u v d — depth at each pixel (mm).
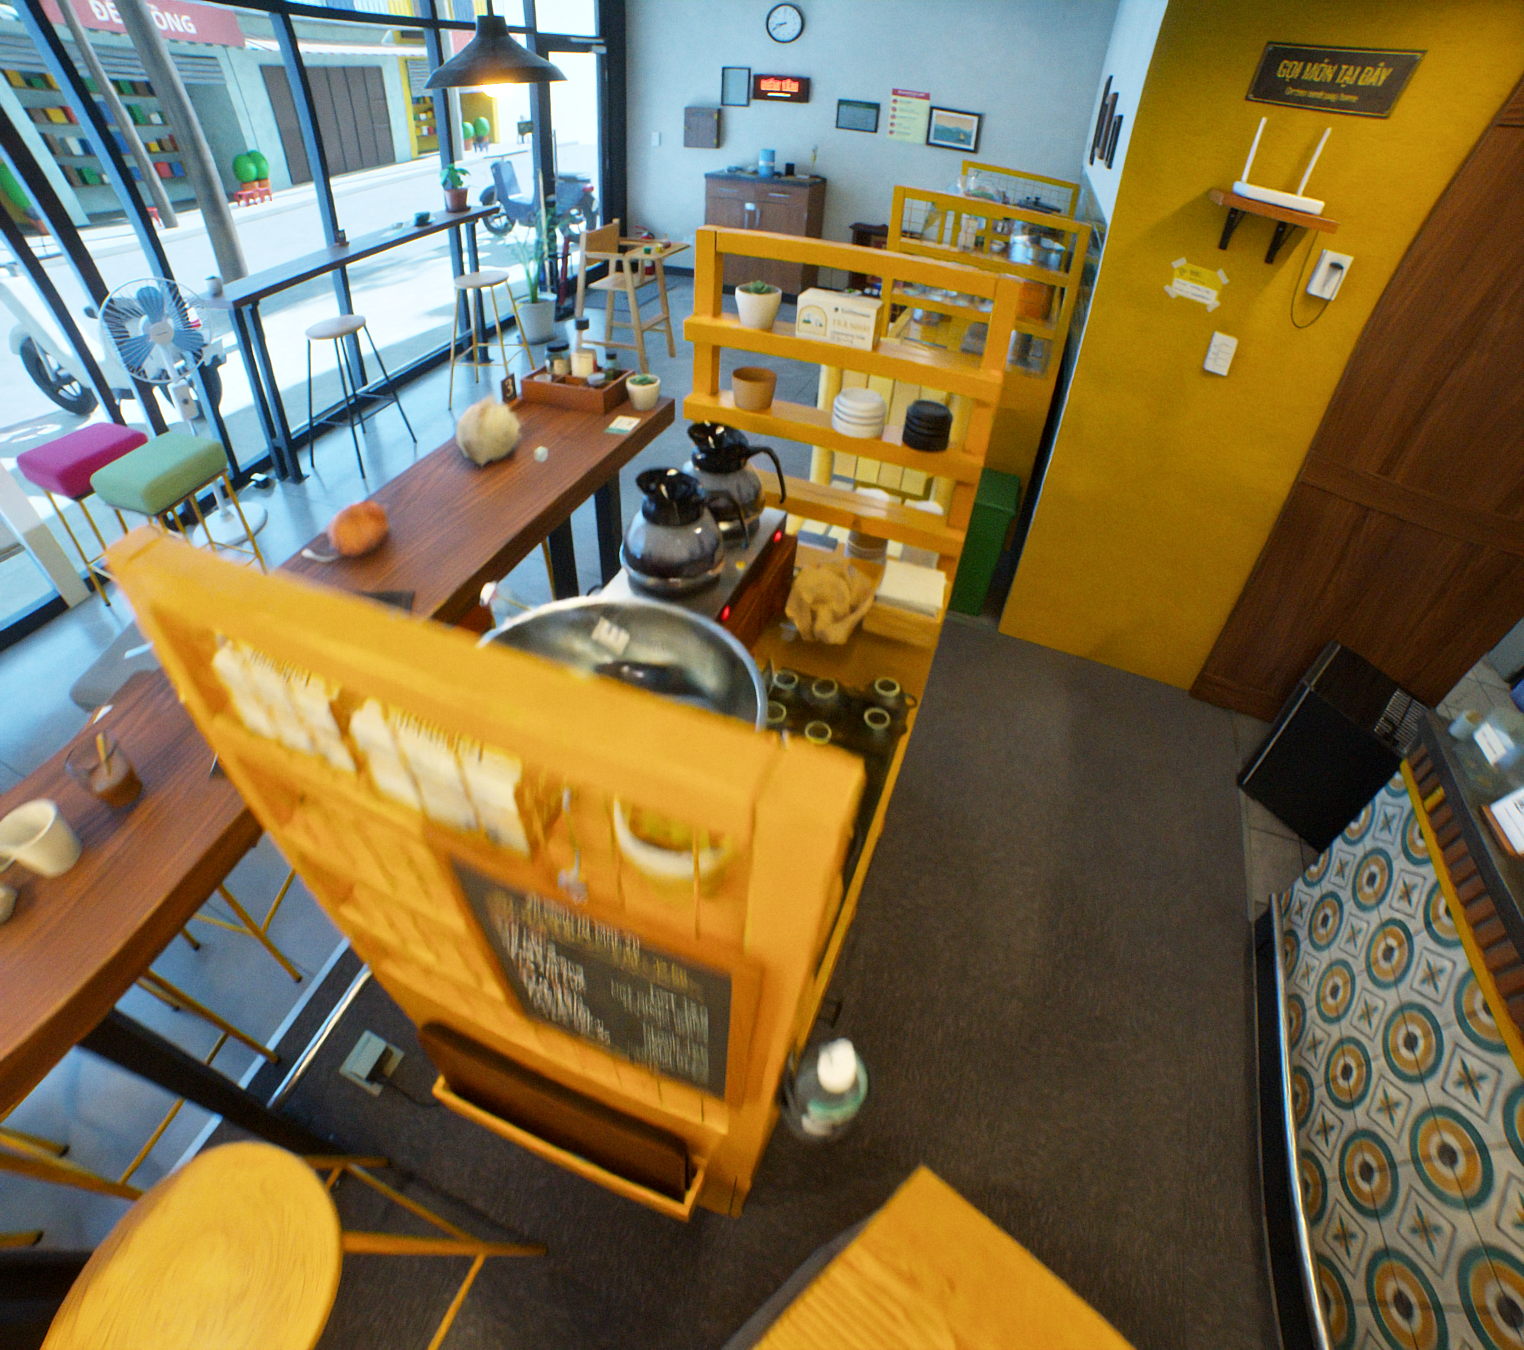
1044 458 2669
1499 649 2955
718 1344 1203
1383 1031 1236
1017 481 2720
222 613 417
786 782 337
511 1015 778
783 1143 1523
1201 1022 1728
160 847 809
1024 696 2615
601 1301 1247
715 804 340
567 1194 1404
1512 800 1083
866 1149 1517
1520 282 1449
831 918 477
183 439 2278
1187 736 2509
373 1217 1314
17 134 2071
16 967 677
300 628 394
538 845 486
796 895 367
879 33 4446
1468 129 1357
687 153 5557
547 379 1739
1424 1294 994
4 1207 1258
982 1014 1767
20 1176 1295
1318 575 2141
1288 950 1702
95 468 2229
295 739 522
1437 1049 1098
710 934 455
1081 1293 1272
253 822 891
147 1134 1367
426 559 1276
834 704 1515
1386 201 1480
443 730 391
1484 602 1932
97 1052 785
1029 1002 1790
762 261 5593
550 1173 1434
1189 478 2189
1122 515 2370
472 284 3630
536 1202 1383
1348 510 1965
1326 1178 1244
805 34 4608
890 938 1923
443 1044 902
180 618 452
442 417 4030
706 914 465
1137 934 1933
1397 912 1311
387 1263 1253
